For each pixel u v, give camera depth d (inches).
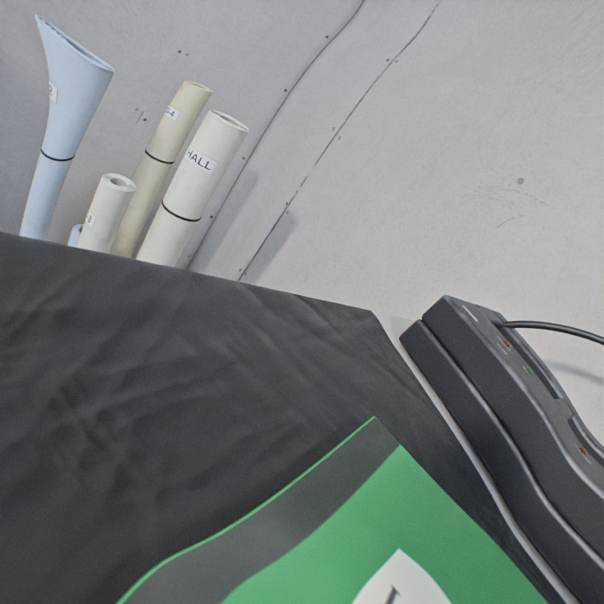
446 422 9.66
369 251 24.17
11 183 30.23
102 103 28.87
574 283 14.61
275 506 4.54
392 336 11.95
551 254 15.67
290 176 32.94
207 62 30.23
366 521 5.07
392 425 8.29
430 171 21.58
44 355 4.89
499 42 18.45
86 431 4.49
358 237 25.16
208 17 26.61
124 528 3.69
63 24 24.87
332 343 9.54
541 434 7.81
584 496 6.67
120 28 25.42
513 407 8.57
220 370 6.72
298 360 8.20
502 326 11.93
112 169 34.87
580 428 9.18
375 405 8.51
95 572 3.29
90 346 5.56
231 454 5.54
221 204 42.59
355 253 25.11
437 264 20.21
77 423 4.49
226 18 27.11
